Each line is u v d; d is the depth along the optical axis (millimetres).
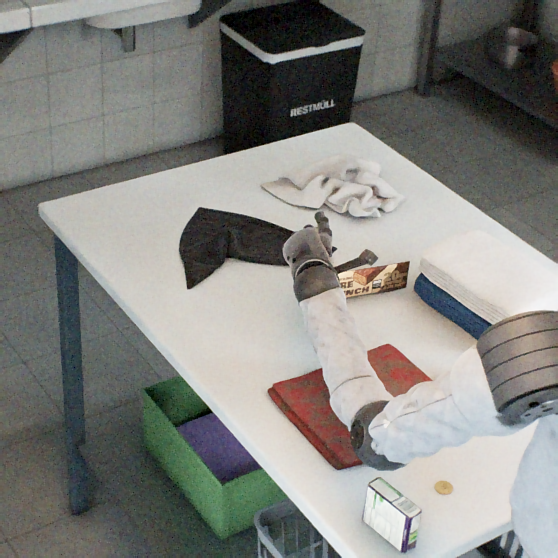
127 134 4276
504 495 1806
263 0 4309
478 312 2102
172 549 2521
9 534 2820
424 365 2056
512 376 1255
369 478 1820
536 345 1254
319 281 1755
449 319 2171
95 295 3630
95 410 3199
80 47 3986
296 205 2462
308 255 1850
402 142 4562
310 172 2512
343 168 2504
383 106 4808
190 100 4356
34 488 2948
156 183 2513
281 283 2235
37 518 2867
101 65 4068
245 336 2095
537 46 4920
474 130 4678
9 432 3109
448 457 1868
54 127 4089
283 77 3980
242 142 4246
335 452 1843
